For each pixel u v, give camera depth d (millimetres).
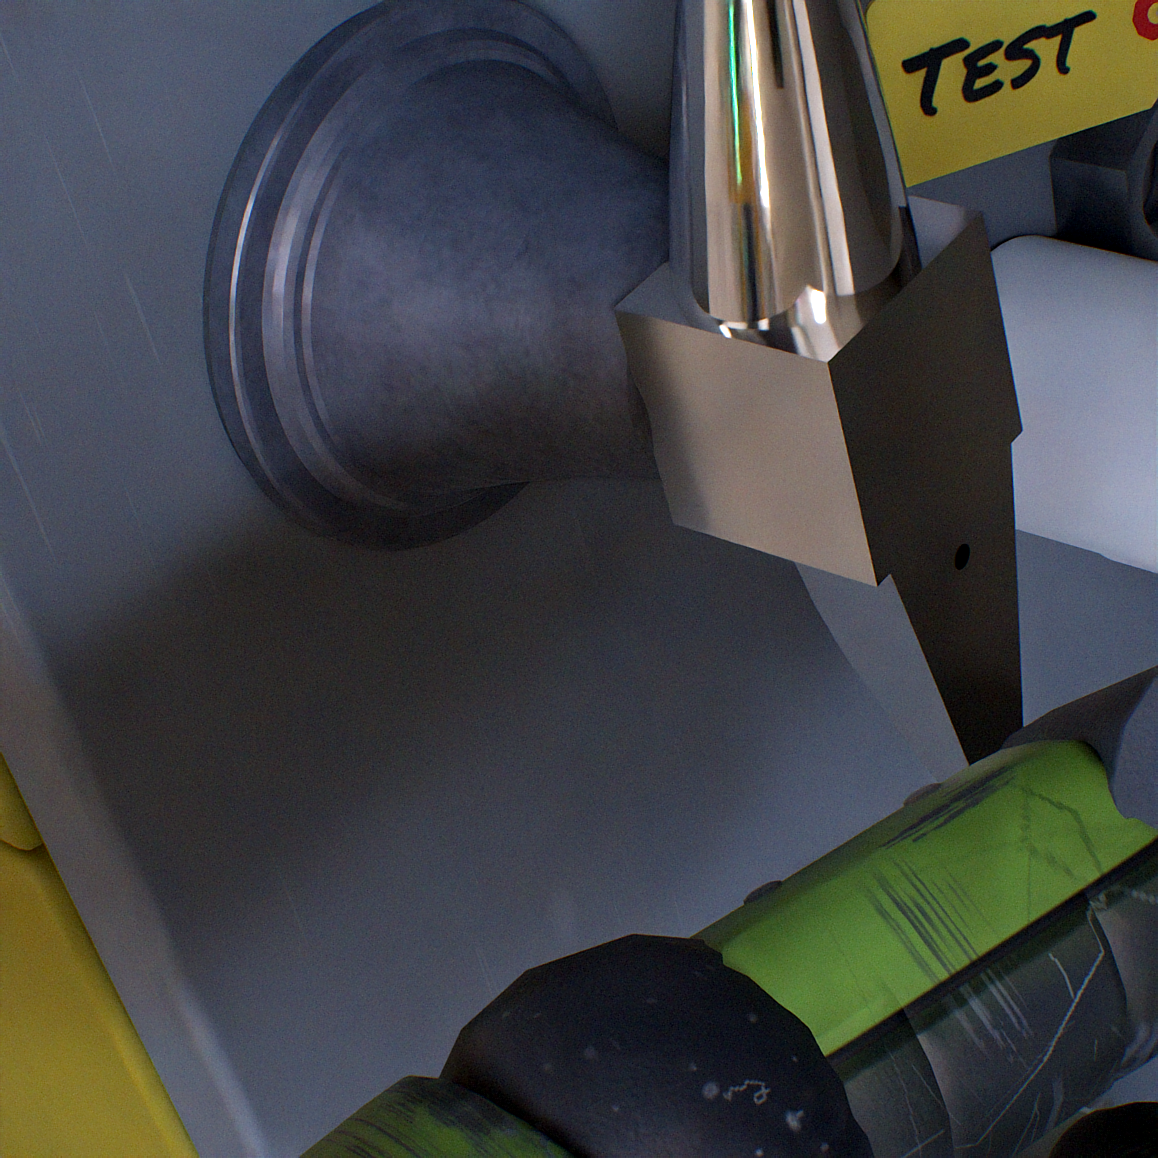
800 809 482
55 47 319
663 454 334
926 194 463
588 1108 124
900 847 134
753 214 303
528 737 419
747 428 321
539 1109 124
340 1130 128
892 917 132
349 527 367
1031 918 133
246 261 341
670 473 336
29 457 332
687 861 460
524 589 410
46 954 401
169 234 340
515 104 350
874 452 316
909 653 337
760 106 295
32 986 415
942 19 439
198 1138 408
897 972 130
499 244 336
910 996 130
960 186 471
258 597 368
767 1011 128
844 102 297
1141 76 458
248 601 367
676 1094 124
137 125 331
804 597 466
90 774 353
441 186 341
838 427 310
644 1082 124
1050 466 461
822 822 488
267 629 371
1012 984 131
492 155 342
